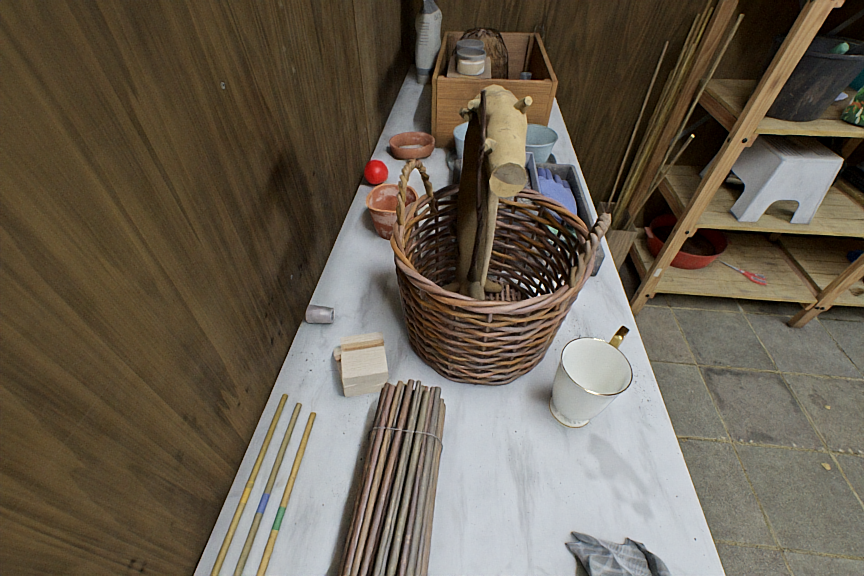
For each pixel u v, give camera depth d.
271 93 0.518
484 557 0.434
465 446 0.522
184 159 0.365
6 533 0.238
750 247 1.985
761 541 1.248
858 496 1.339
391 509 0.385
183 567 0.410
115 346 0.305
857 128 1.222
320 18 0.664
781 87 1.138
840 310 1.932
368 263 0.784
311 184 0.681
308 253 0.691
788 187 1.416
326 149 0.742
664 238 1.969
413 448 0.430
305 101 0.629
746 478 1.382
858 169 1.701
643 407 0.560
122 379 0.314
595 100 1.735
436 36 1.425
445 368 0.571
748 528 1.274
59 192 0.254
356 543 0.375
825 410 1.560
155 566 0.368
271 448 0.522
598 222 0.420
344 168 0.864
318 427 0.543
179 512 0.397
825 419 1.533
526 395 0.575
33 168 0.237
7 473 0.236
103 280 0.290
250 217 0.489
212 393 0.437
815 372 1.683
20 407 0.240
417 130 1.227
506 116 0.385
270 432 0.530
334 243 0.834
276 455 0.516
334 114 0.772
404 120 1.282
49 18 0.240
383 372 0.535
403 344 0.642
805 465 1.412
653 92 1.685
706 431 1.503
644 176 1.861
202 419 0.423
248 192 0.480
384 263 0.784
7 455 0.235
